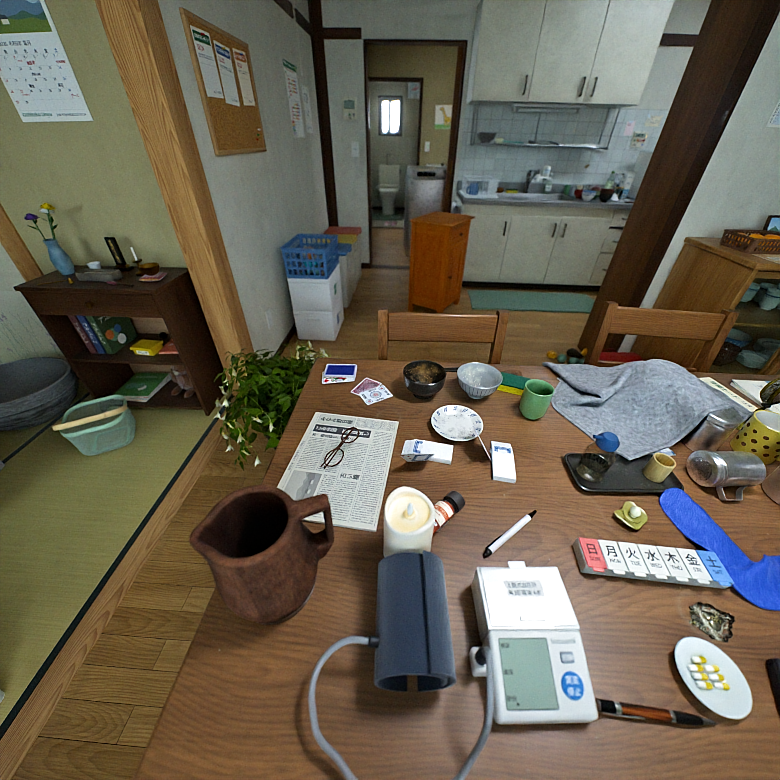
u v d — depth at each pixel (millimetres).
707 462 623
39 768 782
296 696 394
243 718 378
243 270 1751
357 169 3282
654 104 2869
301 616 461
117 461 1545
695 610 469
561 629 406
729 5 1325
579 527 574
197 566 1174
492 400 851
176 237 1533
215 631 445
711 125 1331
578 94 2592
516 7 2325
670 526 577
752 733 370
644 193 1808
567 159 3142
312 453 691
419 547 461
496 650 393
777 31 1120
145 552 1208
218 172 1482
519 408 802
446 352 2377
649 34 2368
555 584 444
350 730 372
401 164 6511
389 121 6173
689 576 487
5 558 1179
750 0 1238
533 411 768
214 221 1454
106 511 1339
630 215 1921
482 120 2998
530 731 372
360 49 2755
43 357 1839
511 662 387
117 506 1358
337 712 383
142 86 1114
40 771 778
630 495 627
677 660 413
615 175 3033
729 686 397
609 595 488
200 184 1344
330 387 885
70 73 1189
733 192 1417
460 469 672
